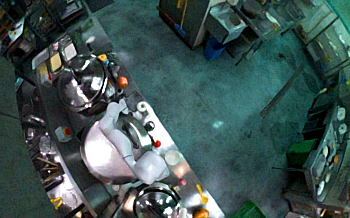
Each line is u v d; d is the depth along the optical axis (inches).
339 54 68.83
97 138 31.62
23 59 79.01
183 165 46.22
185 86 86.87
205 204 43.05
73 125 46.48
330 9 52.36
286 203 70.73
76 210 24.60
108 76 40.90
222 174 75.71
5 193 8.97
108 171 30.02
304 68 103.35
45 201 17.00
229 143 80.41
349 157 34.33
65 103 35.75
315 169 42.24
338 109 52.18
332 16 55.01
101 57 48.57
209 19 64.20
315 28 85.06
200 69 90.45
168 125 80.69
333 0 41.93
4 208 6.96
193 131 80.81
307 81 99.59
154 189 35.35
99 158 30.53
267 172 76.94
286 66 99.84
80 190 28.89
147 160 18.59
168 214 31.70
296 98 92.83
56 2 65.75
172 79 87.37
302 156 65.05
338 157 44.87
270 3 72.67
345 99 47.91
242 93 88.82
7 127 16.60
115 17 97.59
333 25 59.85
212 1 54.43
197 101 85.16
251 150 80.11
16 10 85.84
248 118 84.99
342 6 35.09
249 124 84.08
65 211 31.91
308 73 102.63
